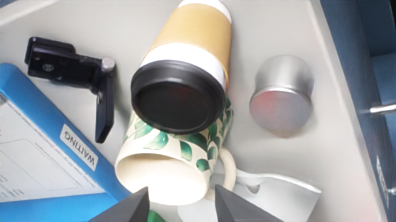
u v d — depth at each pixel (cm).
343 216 57.5
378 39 120.6
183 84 29.8
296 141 47.7
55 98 50.8
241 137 49.3
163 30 33.5
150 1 37.1
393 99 114.7
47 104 50.3
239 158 52.5
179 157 38.2
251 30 37.3
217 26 33.3
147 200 19.4
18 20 42.1
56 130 50.8
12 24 42.7
